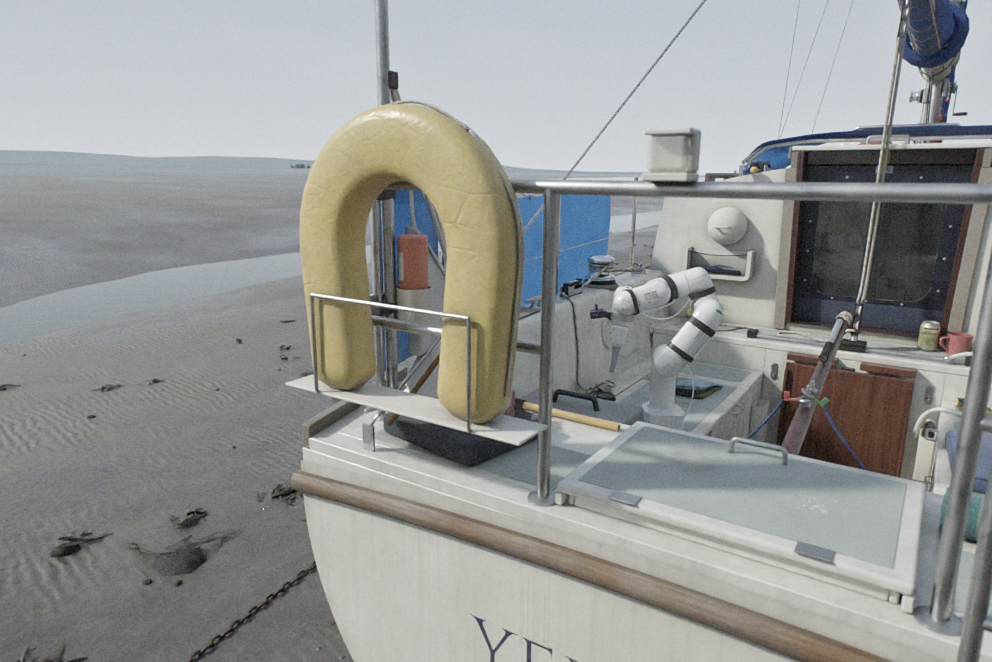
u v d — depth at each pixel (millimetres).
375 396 1357
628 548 1148
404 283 1703
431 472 1387
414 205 1915
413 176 1166
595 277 2757
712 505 1160
